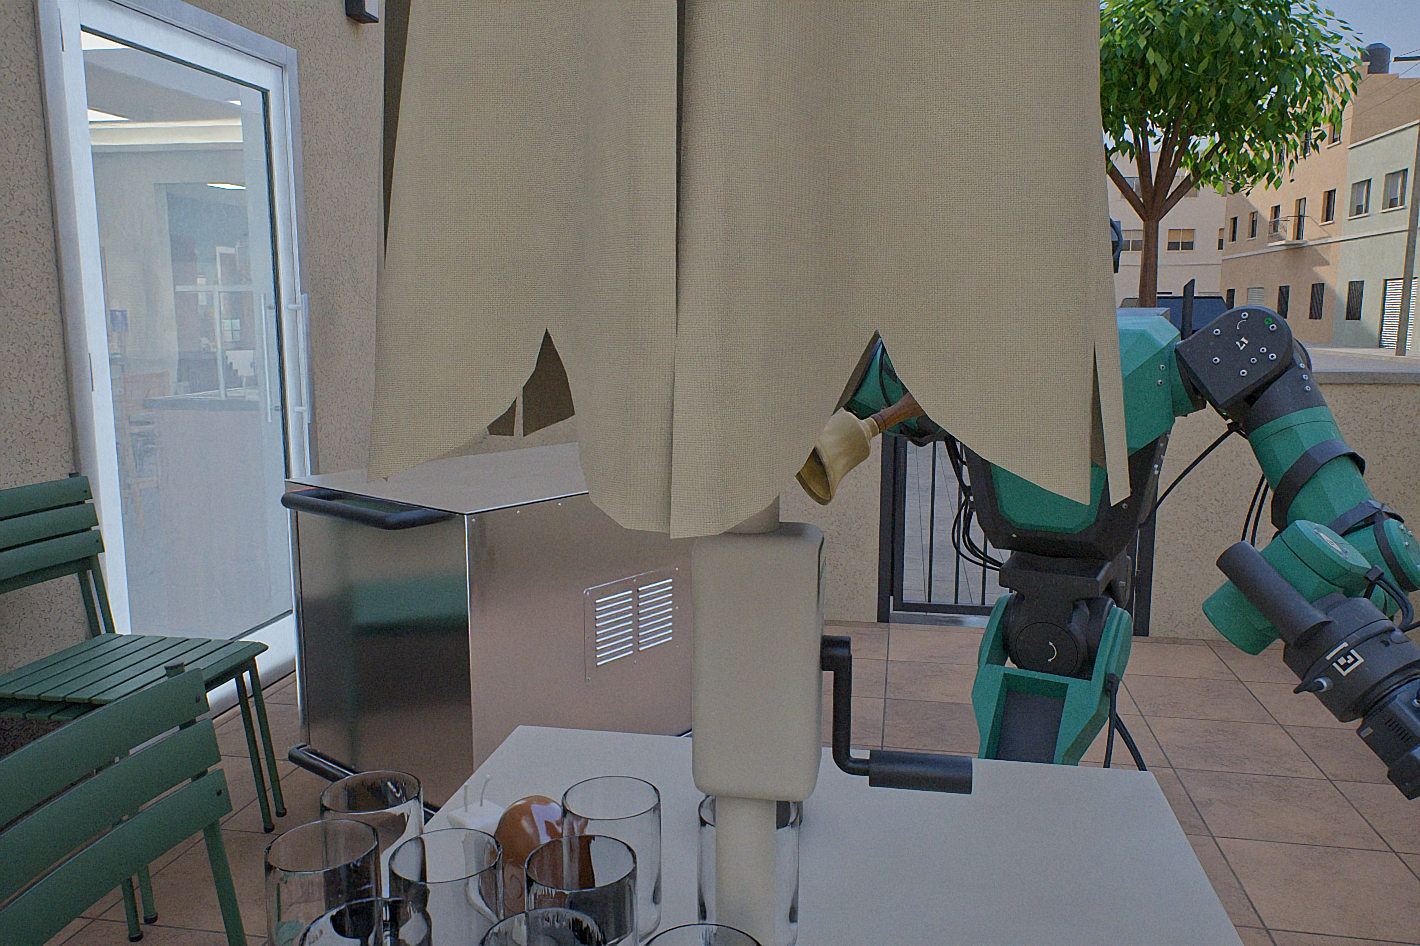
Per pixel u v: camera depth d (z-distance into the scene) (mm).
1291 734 3257
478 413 529
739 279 426
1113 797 1150
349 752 2598
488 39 510
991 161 475
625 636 2620
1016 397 480
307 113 3784
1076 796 1152
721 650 623
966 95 476
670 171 421
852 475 4342
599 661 2557
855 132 475
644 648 2673
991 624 1481
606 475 442
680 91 719
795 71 441
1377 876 2446
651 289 427
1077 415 483
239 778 2940
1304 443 1213
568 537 2441
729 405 424
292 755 2717
